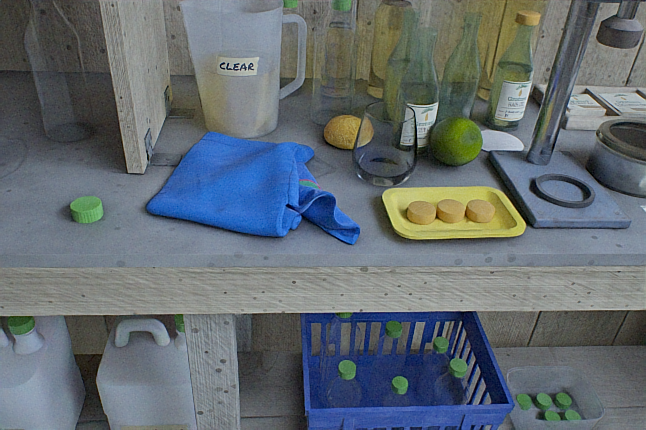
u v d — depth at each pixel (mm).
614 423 1256
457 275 671
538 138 779
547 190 739
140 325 1016
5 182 713
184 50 1032
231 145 807
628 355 1429
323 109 956
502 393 1061
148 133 757
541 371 1370
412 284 675
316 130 886
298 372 1328
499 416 1049
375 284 671
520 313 1488
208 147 785
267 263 628
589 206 711
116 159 777
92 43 1013
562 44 710
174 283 649
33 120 863
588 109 967
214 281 651
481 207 691
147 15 760
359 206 710
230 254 617
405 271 652
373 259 635
